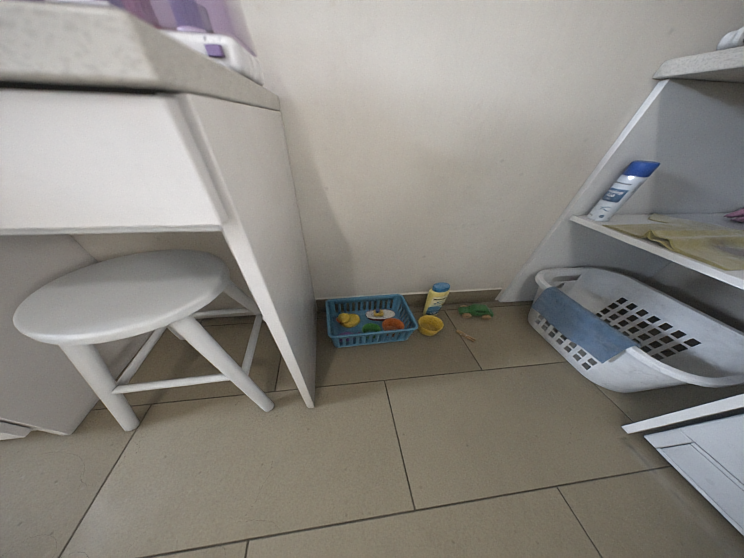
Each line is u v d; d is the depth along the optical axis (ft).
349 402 2.093
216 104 0.580
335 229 2.186
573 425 1.985
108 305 1.248
